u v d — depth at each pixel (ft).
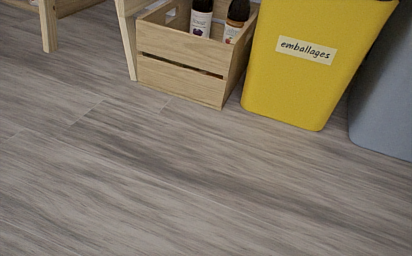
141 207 1.841
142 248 1.643
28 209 1.748
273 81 2.488
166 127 2.460
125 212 1.802
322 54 2.207
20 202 1.777
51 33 3.073
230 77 2.639
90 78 2.896
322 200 2.058
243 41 2.668
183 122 2.539
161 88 2.857
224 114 2.700
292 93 2.489
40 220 1.703
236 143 2.409
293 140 2.527
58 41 3.409
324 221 1.925
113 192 1.903
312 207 2.000
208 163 2.198
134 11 2.616
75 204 1.806
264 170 2.212
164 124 2.488
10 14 3.793
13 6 3.995
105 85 2.833
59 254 1.570
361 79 2.823
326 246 1.789
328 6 2.008
